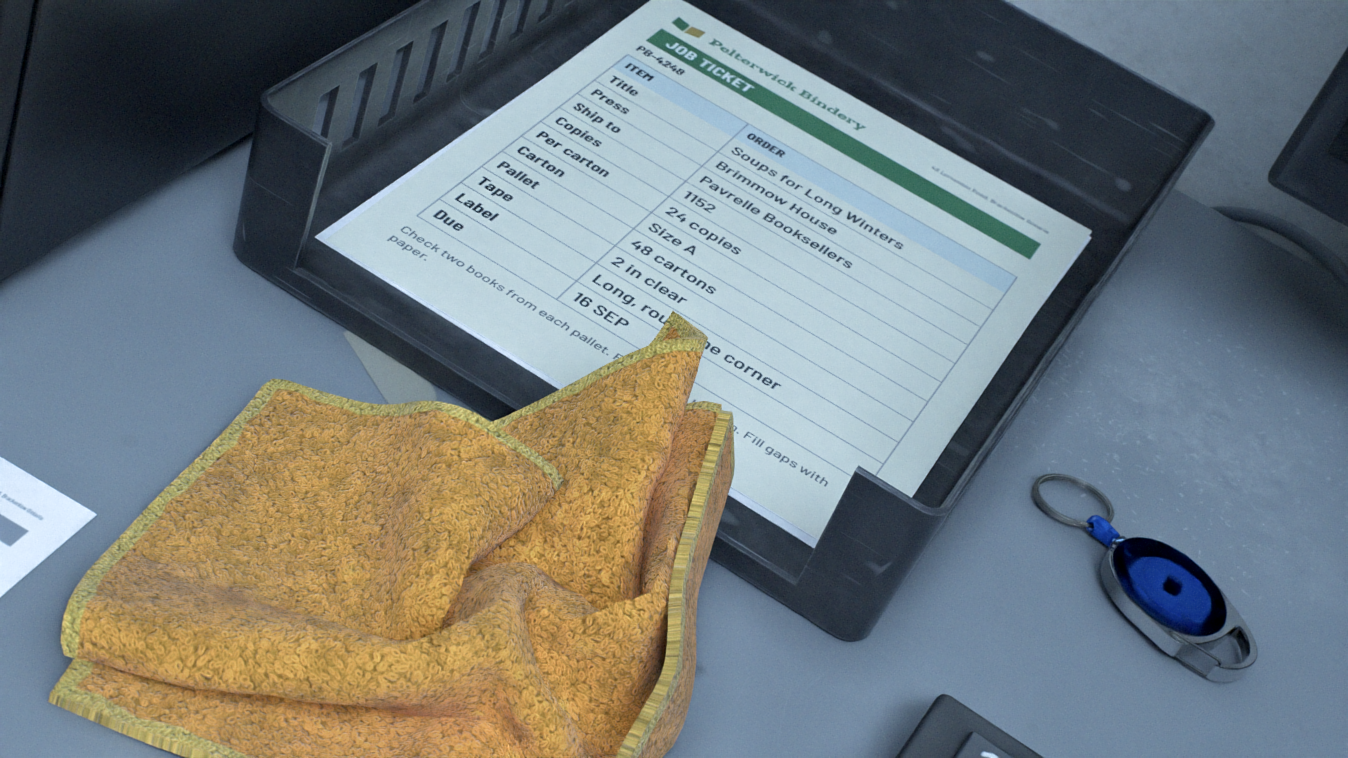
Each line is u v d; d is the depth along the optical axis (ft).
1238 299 3.089
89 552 2.015
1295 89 3.246
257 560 2.058
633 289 2.588
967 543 2.461
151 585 1.957
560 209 2.664
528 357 2.422
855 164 2.986
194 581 2.004
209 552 2.045
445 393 2.354
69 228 2.282
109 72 2.178
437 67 2.662
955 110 3.162
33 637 1.919
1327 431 2.899
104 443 2.127
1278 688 2.451
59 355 2.199
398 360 2.360
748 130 2.960
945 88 3.155
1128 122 3.060
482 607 1.966
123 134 2.274
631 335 2.517
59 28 2.050
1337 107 2.483
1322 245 3.130
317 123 2.660
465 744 1.931
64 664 1.908
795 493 2.398
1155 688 2.379
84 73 2.135
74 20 2.066
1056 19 3.361
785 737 2.132
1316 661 2.512
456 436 2.117
